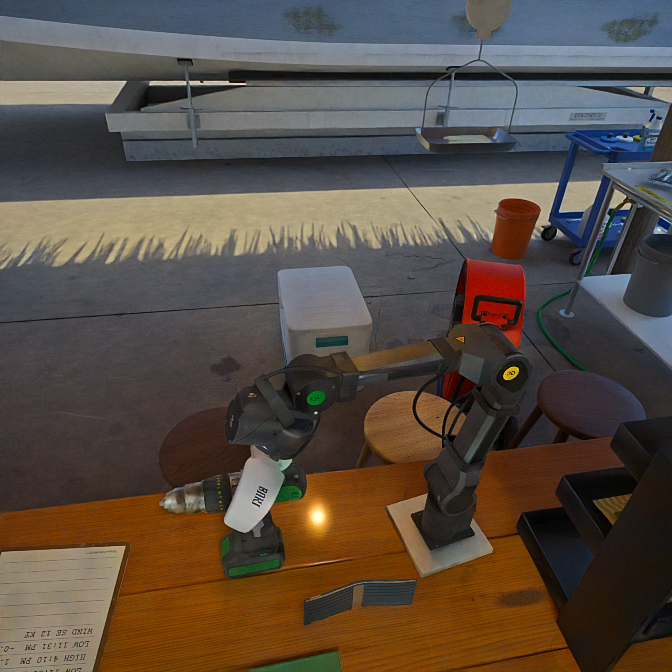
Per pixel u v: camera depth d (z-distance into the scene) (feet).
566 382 5.721
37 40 12.884
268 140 17.953
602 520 2.651
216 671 2.556
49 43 12.965
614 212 10.510
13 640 2.623
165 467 4.602
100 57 14.036
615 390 5.638
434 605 2.851
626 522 2.191
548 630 2.765
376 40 14.159
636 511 2.127
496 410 2.533
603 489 2.807
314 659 2.522
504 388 2.371
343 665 2.596
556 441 5.397
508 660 2.641
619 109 17.787
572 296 10.485
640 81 17.669
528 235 12.354
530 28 14.653
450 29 14.303
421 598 2.880
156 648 2.631
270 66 14.921
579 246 12.206
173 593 2.857
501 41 14.747
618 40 15.307
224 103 15.583
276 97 15.744
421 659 2.630
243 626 2.730
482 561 3.069
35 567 2.932
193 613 2.775
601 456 3.752
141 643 2.647
